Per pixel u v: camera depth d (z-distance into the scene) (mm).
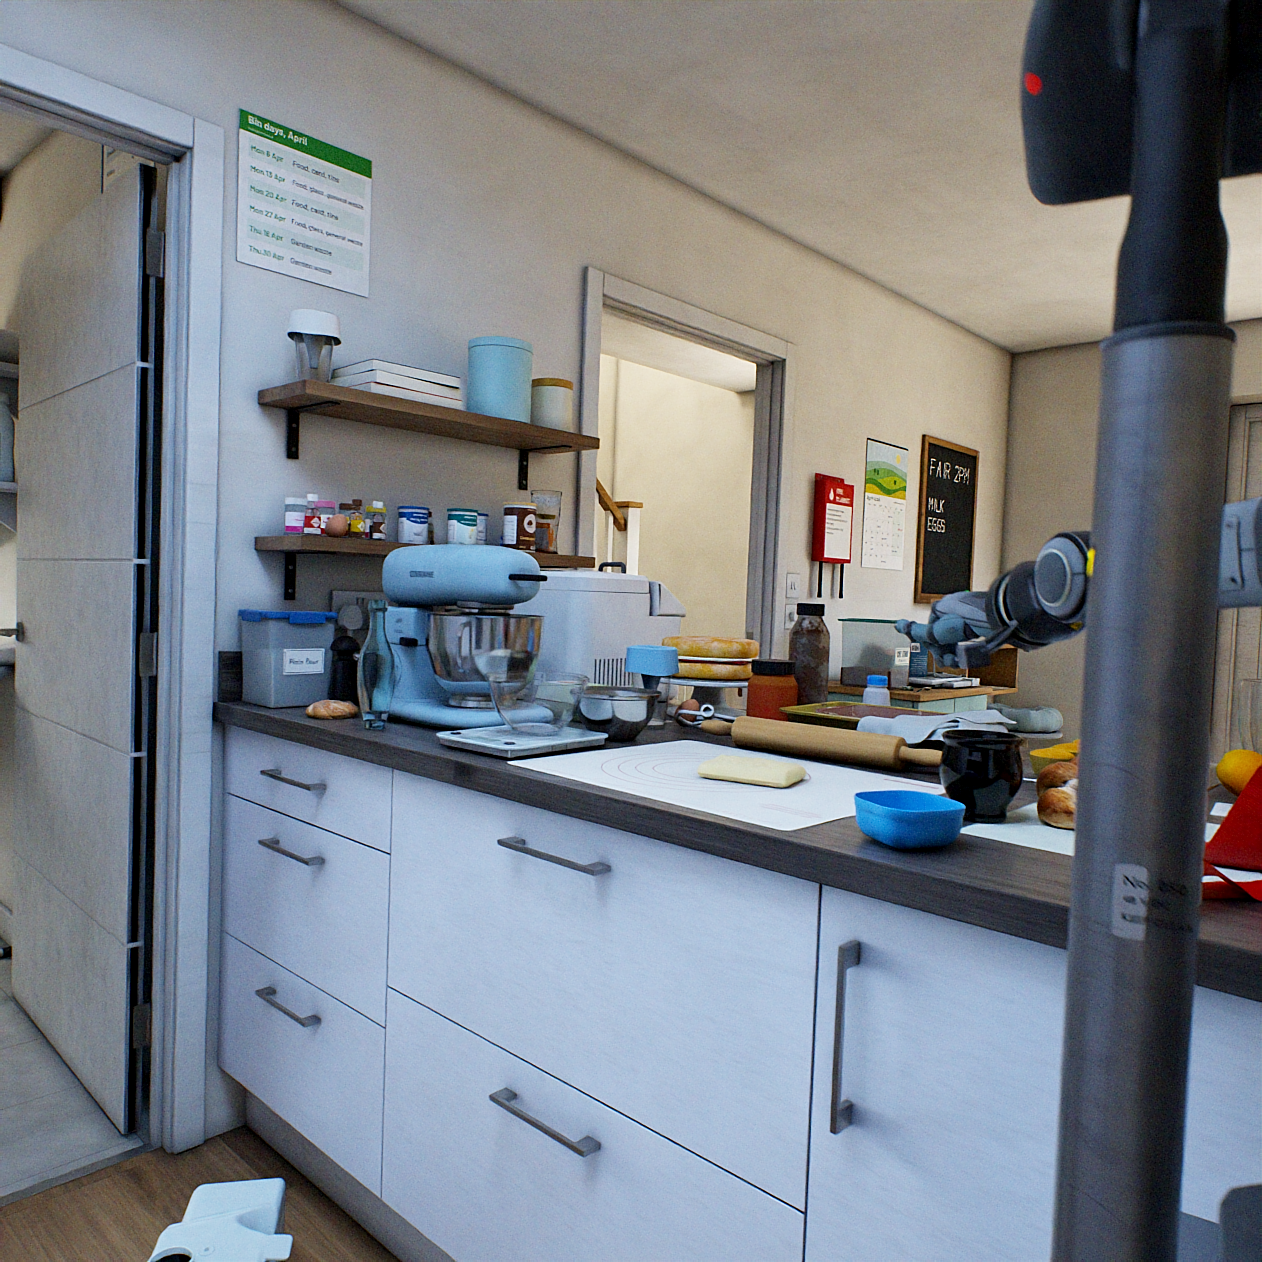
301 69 2029
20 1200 1789
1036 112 479
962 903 885
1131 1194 422
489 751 1445
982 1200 896
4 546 3071
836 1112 968
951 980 916
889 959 960
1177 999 419
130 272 1954
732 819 1098
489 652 1674
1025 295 3844
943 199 2964
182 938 1933
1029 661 4684
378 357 2198
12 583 3013
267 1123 1996
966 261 3489
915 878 916
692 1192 1135
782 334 3331
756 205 3062
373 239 2173
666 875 1161
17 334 2697
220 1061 2003
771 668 1795
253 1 1948
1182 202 409
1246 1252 333
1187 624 411
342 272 2119
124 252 1979
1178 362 408
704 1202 1122
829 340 3547
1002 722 1632
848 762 1497
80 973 2200
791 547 3442
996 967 887
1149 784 416
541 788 1279
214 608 1944
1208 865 867
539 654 1760
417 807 1513
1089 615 441
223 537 1963
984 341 4499
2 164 2966
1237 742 4289
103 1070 2085
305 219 2050
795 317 3382
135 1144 1979
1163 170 413
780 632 3395
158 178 2219
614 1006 1221
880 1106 968
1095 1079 430
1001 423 4687
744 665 1956
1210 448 410
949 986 918
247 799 1911
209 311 1904
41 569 2424
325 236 2085
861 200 2994
